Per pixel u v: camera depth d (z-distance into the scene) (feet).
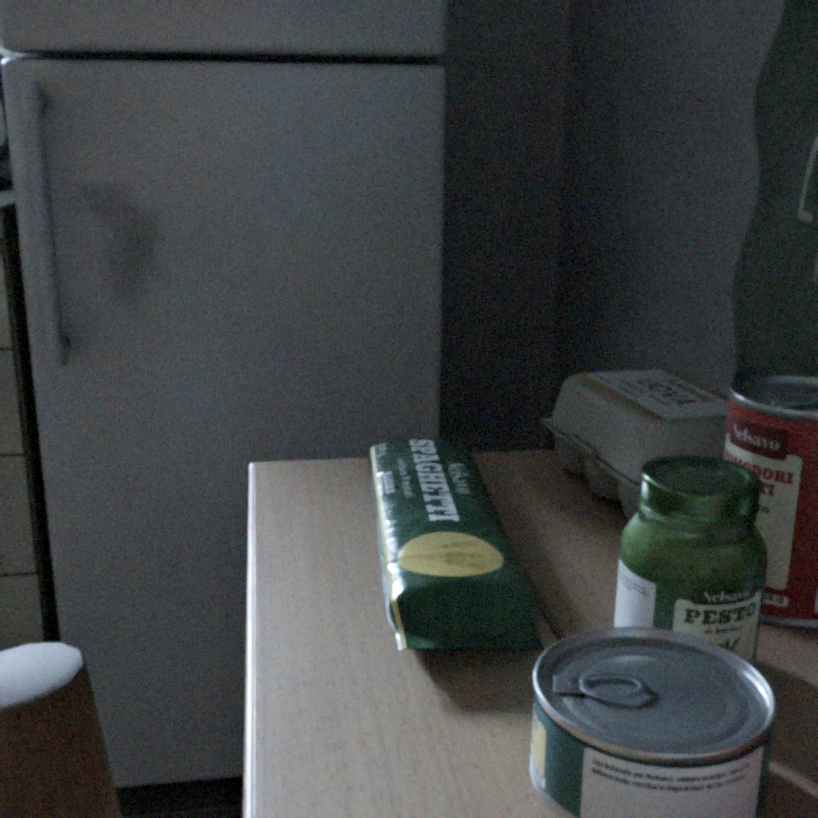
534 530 1.974
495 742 1.288
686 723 1.124
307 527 1.983
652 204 4.930
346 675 1.445
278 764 1.241
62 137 4.008
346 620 1.607
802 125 1.986
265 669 1.460
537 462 2.379
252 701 1.382
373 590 1.713
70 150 4.026
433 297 4.416
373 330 4.417
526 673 1.453
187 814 4.895
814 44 2.028
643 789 1.069
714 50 4.201
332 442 4.534
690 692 1.187
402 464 2.055
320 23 4.032
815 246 1.895
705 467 1.432
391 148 4.210
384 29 4.074
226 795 5.037
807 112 1.977
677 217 4.641
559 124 6.259
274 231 4.234
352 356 4.436
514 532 1.963
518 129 6.238
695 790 1.065
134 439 4.395
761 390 1.663
